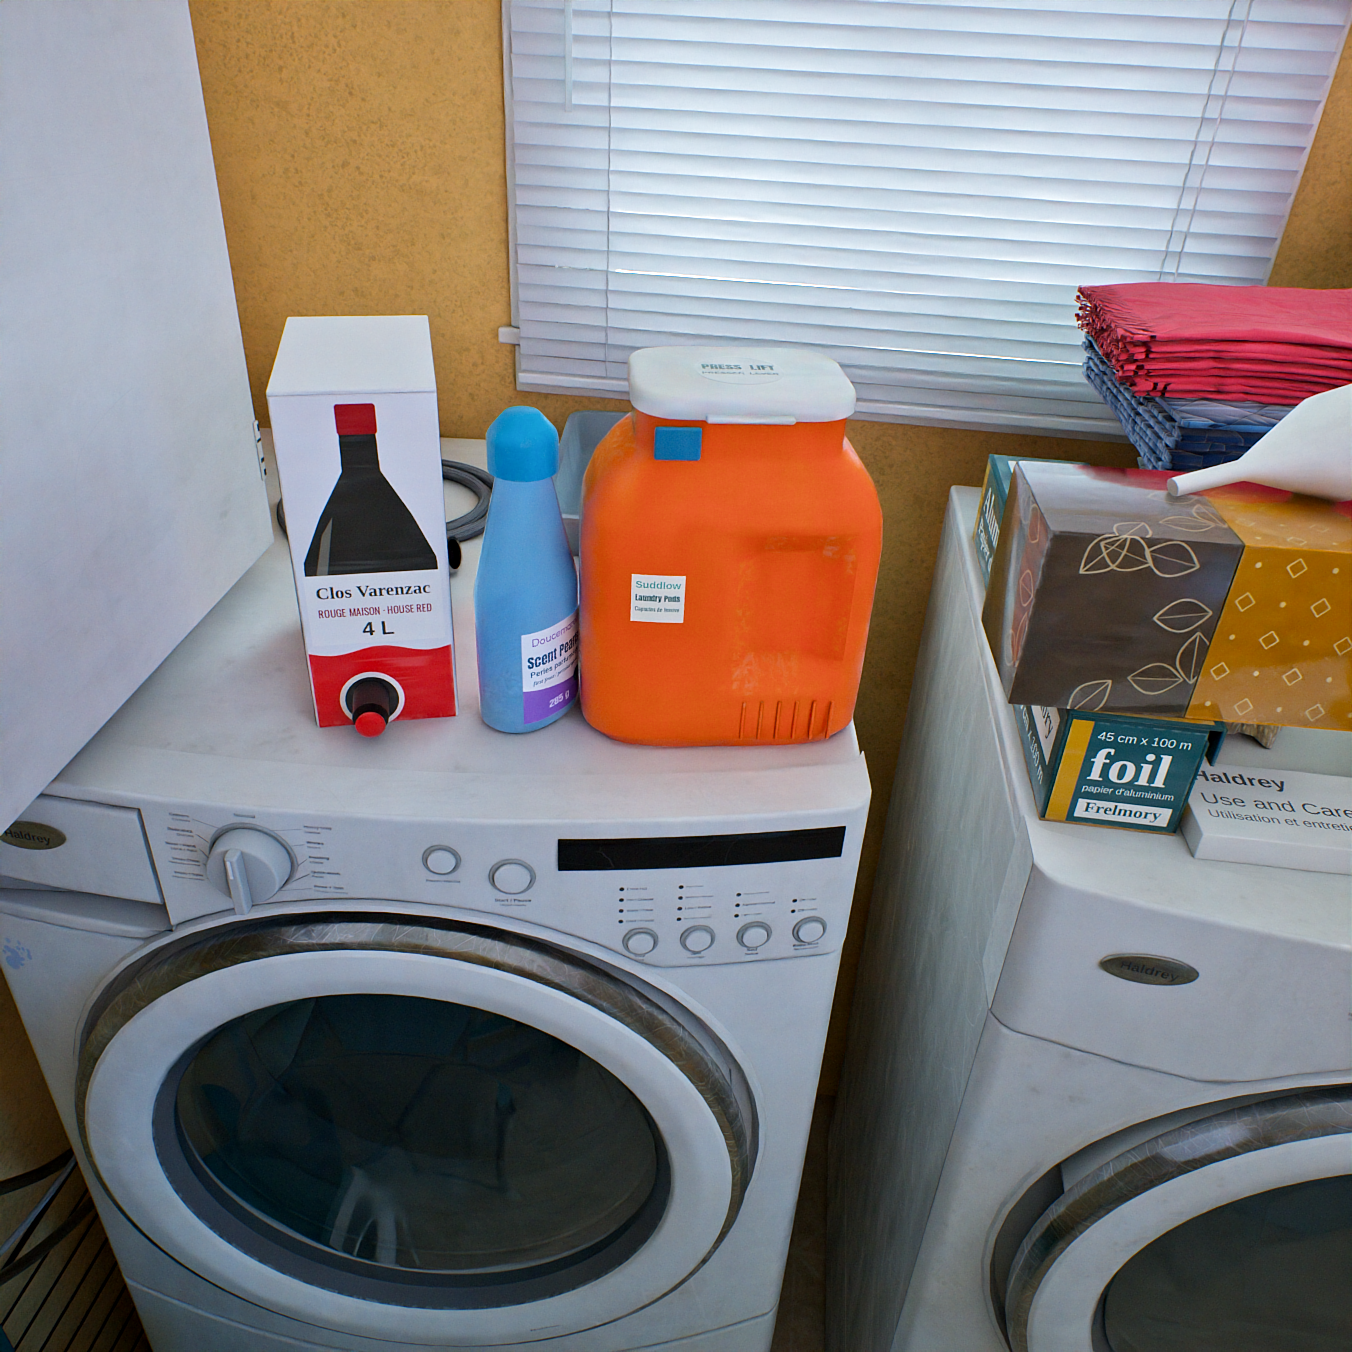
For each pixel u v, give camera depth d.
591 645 0.783
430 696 0.830
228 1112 1.008
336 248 1.321
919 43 1.102
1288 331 0.892
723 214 1.213
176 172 0.800
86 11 0.681
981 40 1.092
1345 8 1.039
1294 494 0.722
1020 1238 0.920
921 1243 0.968
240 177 1.293
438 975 0.792
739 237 1.223
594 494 0.739
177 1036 0.839
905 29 1.092
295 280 1.349
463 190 1.267
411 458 0.729
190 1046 0.859
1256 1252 1.213
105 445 0.741
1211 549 0.654
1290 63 1.069
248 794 0.749
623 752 0.815
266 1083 1.081
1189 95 1.089
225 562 0.929
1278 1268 1.194
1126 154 1.130
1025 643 0.698
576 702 0.868
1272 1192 1.216
